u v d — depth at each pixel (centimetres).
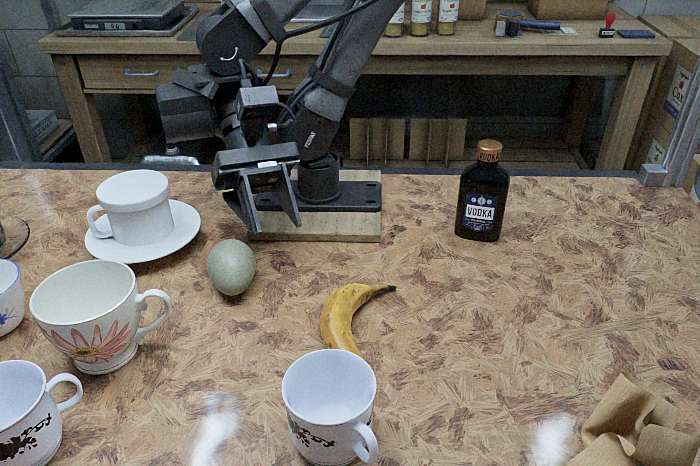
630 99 204.7
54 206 85.8
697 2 239.1
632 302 66.4
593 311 65.2
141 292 69.0
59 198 87.7
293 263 73.4
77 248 76.7
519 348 60.6
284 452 50.6
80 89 213.6
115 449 51.1
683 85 202.8
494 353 60.1
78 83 212.2
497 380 57.1
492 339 61.8
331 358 51.2
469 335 62.3
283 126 72.5
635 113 207.7
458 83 265.1
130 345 60.3
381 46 195.2
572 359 59.2
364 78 266.0
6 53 267.9
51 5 245.7
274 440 51.6
